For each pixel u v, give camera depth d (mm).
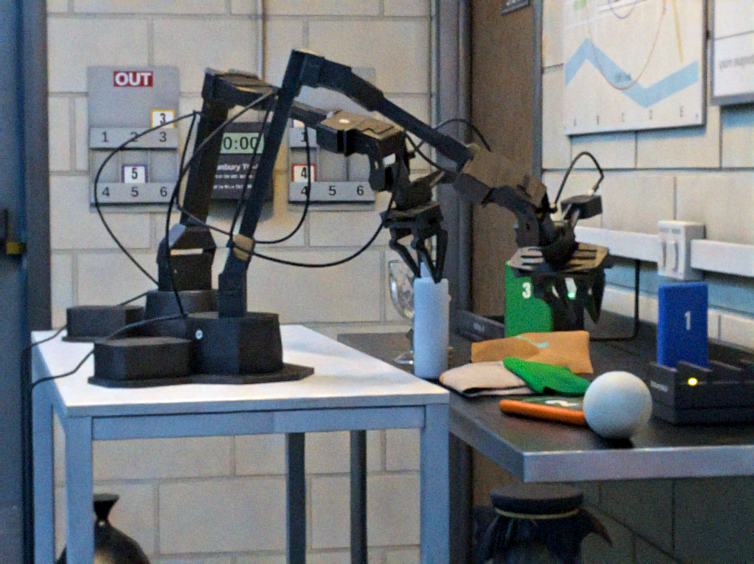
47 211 4543
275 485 4688
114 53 4553
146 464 4630
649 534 2919
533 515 1630
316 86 2393
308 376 2378
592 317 2459
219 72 2759
